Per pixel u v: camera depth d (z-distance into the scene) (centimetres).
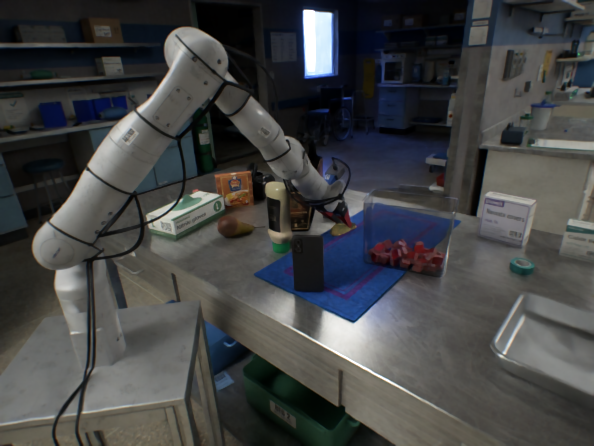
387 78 679.6
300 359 81.5
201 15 696.9
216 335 164.7
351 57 733.0
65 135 382.7
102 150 63.7
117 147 62.8
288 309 82.2
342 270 95.3
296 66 621.1
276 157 82.4
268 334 86.8
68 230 65.5
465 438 56.2
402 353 68.7
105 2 385.1
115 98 376.1
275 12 559.9
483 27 192.2
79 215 65.2
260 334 89.1
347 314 79.0
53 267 67.5
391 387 63.0
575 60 332.0
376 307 81.5
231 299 88.7
